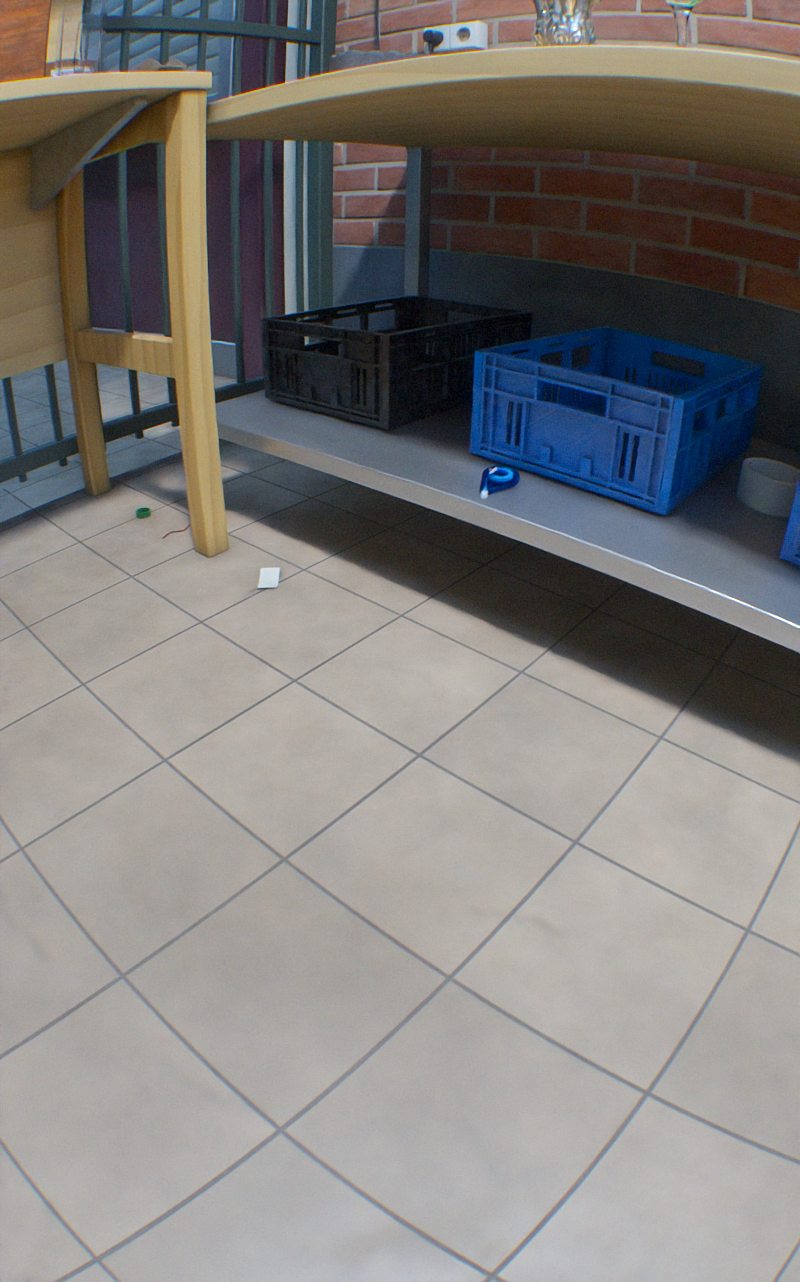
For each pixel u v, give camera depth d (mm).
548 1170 393
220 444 1637
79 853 640
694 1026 494
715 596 707
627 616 1032
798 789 727
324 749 791
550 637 984
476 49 1146
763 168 901
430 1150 412
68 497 1389
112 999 506
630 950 568
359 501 1354
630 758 782
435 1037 501
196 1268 305
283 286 2027
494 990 540
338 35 1331
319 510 1318
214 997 522
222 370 2214
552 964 561
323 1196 374
